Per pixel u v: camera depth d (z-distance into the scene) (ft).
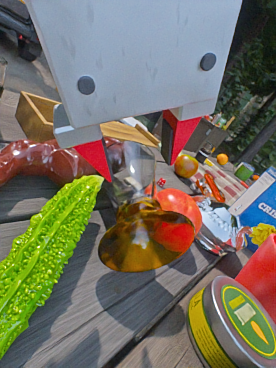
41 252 0.437
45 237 0.455
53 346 0.428
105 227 0.819
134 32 0.189
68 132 0.295
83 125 0.246
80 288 0.560
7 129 1.032
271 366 0.490
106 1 0.167
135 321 0.564
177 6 0.184
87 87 0.208
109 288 0.606
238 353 0.493
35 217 0.521
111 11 0.173
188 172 1.810
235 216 1.053
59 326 0.462
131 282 0.665
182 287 0.767
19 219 0.667
